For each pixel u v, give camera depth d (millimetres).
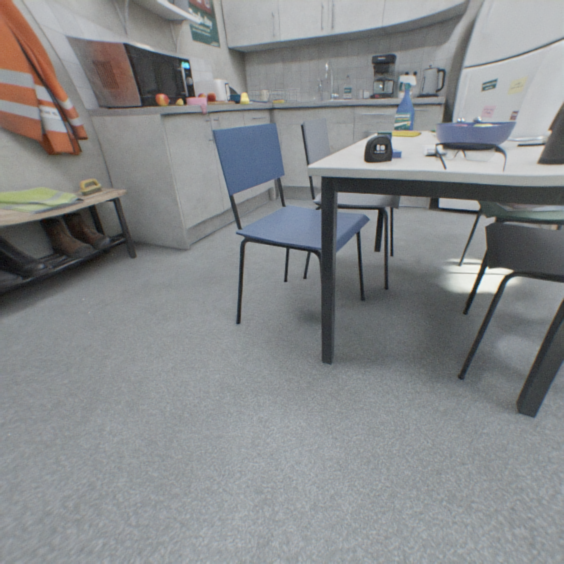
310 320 1441
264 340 1329
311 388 1096
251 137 1234
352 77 3107
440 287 1660
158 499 796
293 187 3325
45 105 1697
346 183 862
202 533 733
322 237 953
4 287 1522
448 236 2278
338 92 3149
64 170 1928
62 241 1798
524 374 1113
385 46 2892
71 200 1705
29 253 1832
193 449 909
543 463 861
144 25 2318
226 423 985
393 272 1825
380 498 777
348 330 1368
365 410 1010
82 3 2018
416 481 809
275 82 3403
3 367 1257
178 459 883
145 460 883
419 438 916
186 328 1423
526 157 855
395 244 2185
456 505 766
